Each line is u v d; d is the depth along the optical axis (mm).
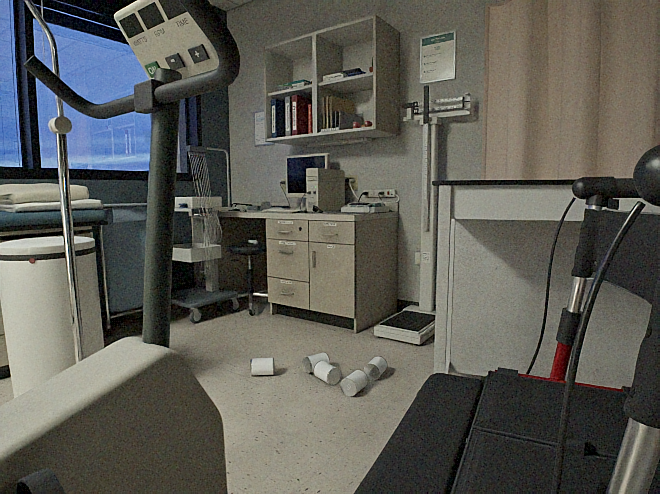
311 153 3297
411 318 2575
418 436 558
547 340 1607
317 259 2627
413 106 2636
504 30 2376
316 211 2674
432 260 2665
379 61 2546
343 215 2471
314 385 1851
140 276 2674
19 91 2508
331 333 2558
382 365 1921
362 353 2228
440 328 1385
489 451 486
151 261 724
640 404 236
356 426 1513
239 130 3736
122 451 631
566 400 256
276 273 2849
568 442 486
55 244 1449
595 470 442
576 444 482
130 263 2592
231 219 3321
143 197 3161
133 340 744
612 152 5905
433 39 2623
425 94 2506
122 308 2570
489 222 1625
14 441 518
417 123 2759
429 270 2679
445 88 2622
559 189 1222
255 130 3616
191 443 742
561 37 4228
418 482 465
